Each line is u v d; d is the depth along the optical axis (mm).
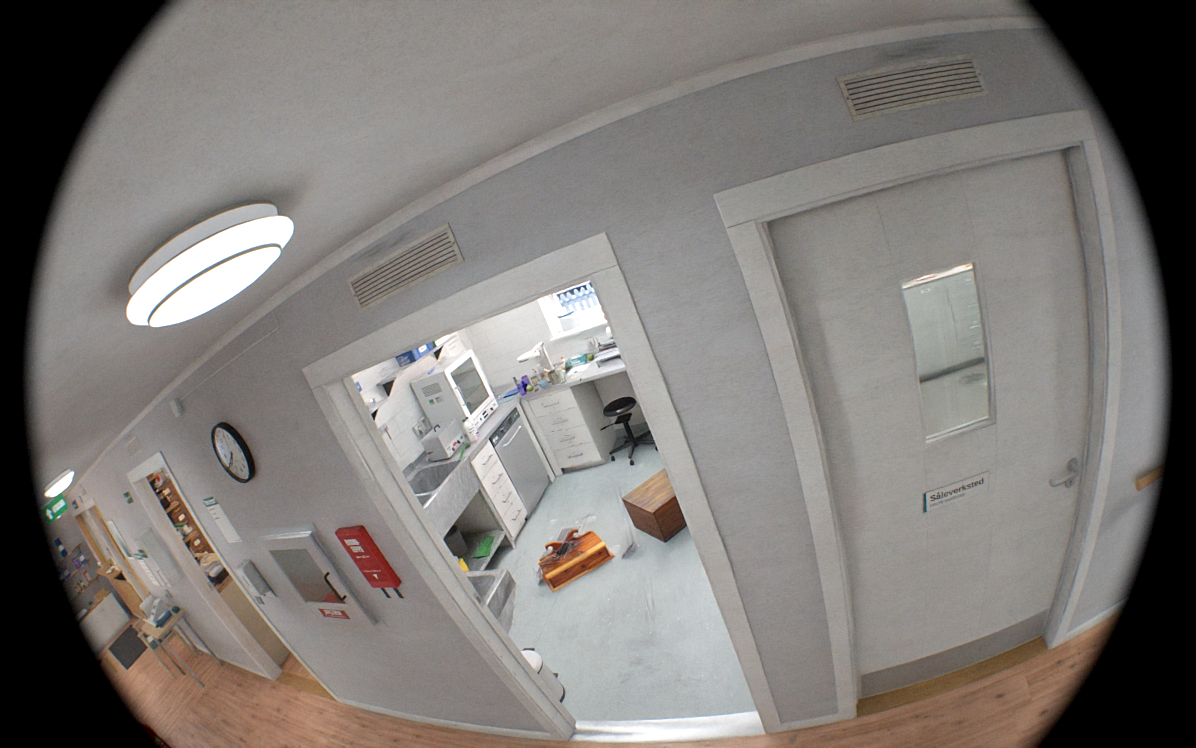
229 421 1855
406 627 2063
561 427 4932
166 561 2888
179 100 227
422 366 4633
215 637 3385
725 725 1949
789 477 1317
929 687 1588
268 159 450
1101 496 1038
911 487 1324
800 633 1531
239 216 518
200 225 471
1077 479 1140
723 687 2179
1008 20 667
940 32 768
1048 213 915
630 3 463
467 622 1888
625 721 2188
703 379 1271
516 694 2053
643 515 3590
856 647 1615
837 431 1321
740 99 991
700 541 1449
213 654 3529
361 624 2114
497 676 2042
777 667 1624
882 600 1504
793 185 1028
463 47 434
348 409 1655
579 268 1224
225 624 3017
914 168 930
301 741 2467
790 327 1163
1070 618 1228
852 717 1665
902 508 1356
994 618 1424
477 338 5451
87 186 216
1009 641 1448
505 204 1216
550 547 4016
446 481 3623
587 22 488
